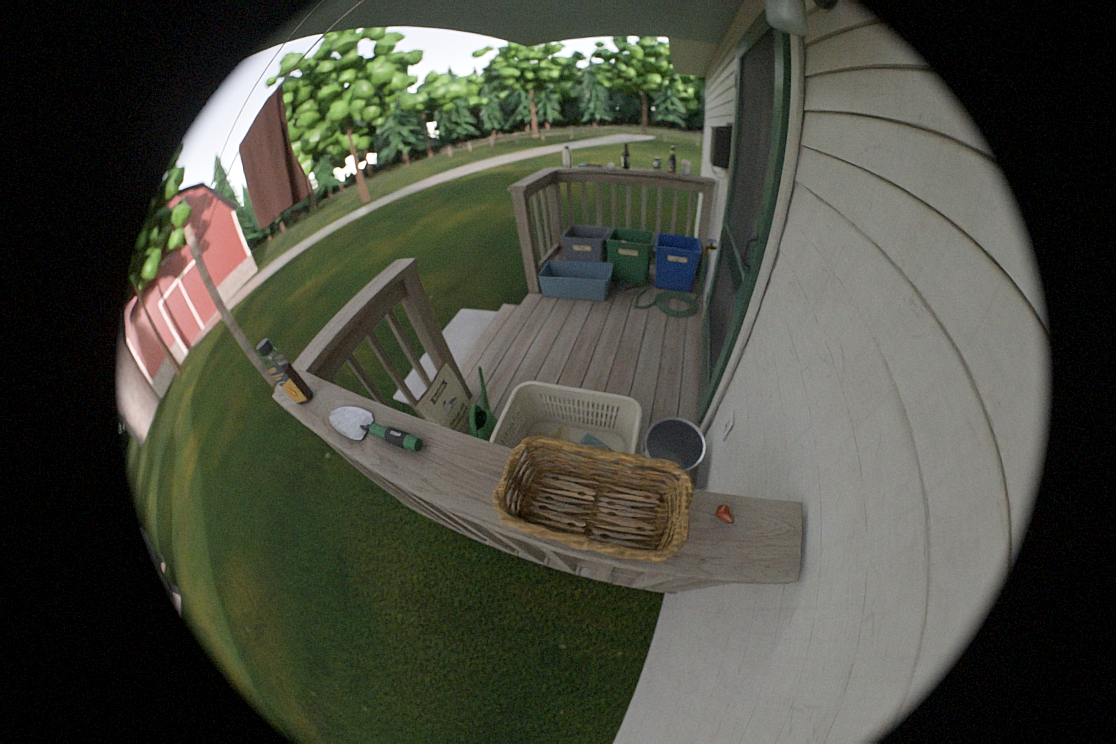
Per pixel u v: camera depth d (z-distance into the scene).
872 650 0.098
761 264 0.845
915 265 0.178
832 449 0.363
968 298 0.094
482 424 1.613
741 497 0.413
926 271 0.159
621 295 2.393
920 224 0.152
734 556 0.353
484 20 0.693
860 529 0.236
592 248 2.327
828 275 0.431
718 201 1.857
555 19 0.842
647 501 0.408
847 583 0.211
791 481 0.473
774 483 0.553
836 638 0.168
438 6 0.387
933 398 0.156
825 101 0.264
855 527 0.248
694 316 2.187
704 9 0.534
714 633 0.524
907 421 0.201
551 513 0.404
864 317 0.307
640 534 0.380
